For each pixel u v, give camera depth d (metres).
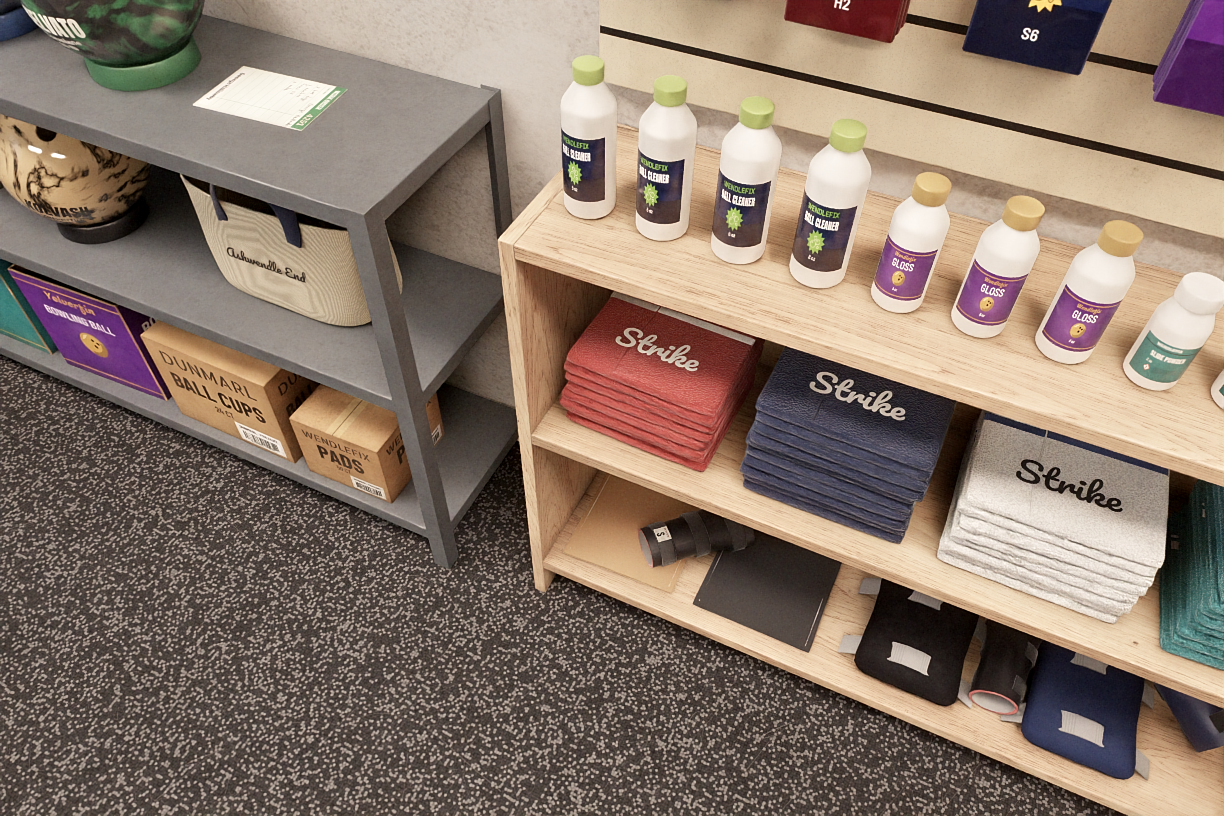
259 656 1.435
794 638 1.353
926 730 1.371
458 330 1.334
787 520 1.118
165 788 1.299
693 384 1.092
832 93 0.961
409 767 1.323
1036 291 0.926
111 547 1.565
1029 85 0.870
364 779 1.311
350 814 1.279
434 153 1.081
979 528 1.003
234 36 1.261
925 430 1.007
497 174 1.237
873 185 1.039
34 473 1.668
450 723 1.368
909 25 0.879
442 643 1.455
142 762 1.323
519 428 1.205
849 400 1.034
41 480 1.658
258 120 1.117
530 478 1.282
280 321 1.342
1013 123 0.901
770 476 1.105
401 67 1.210
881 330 0.884
